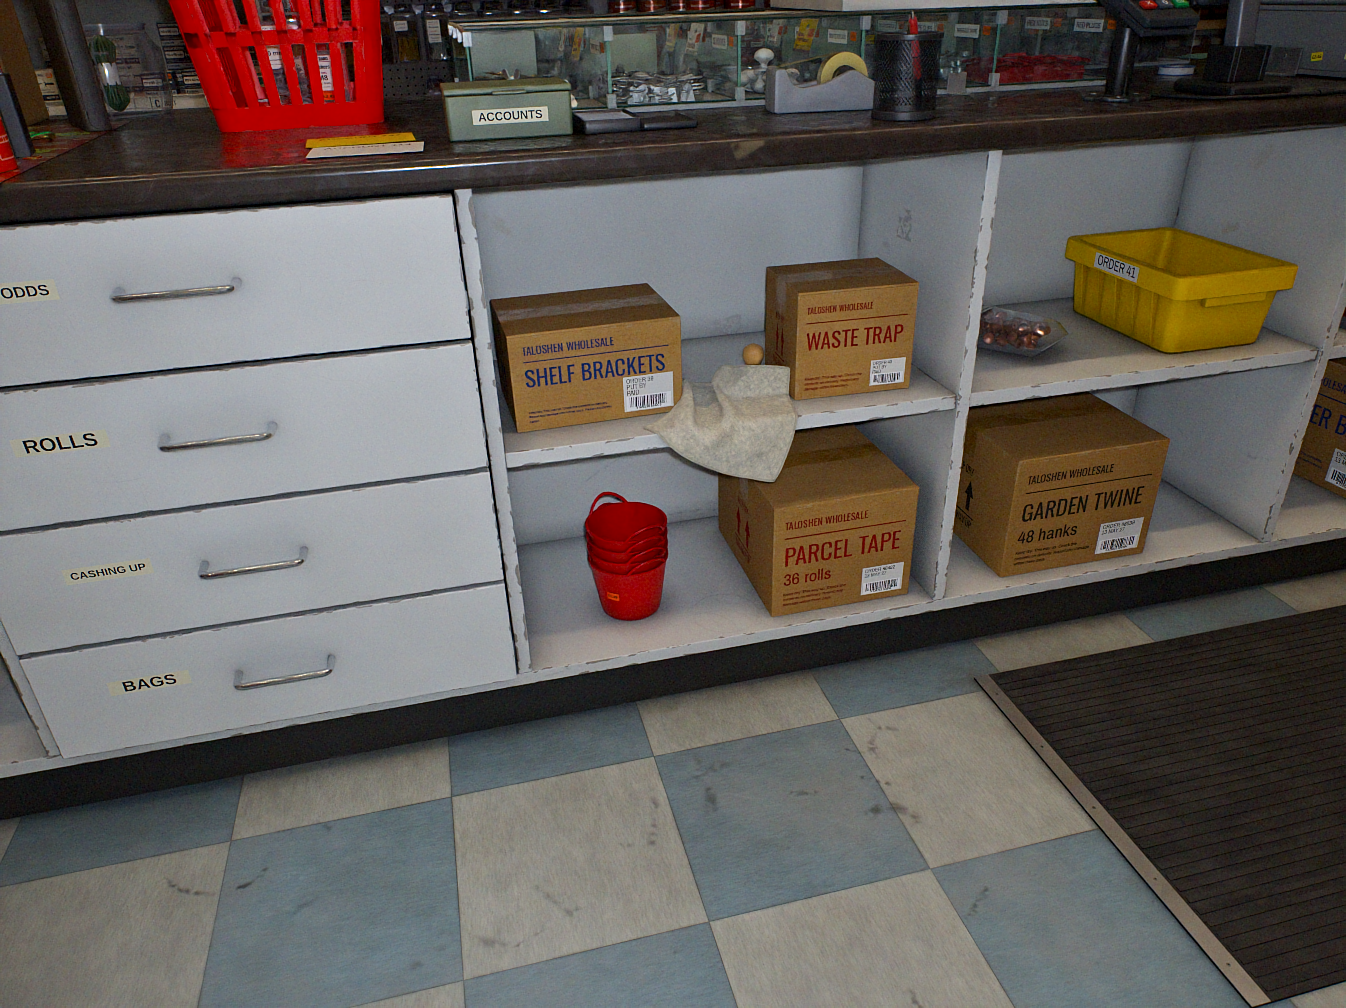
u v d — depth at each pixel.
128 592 1.198
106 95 1.512
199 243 1.034
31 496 1.114
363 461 1.194
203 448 1.138
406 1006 1.090
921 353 1.480
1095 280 1.640
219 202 1.019
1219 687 1.527
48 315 1.030
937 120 1.191
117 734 1.287
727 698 1.545
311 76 1.277
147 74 2.752
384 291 1.105
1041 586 1.608
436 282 1.115
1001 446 1.560
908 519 1.509
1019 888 1.207
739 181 1.546
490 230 1.486
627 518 1.561
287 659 1.298
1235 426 1.712
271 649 1.285
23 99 1.424
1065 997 1.077
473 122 1.133
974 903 1.190
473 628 1.349
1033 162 1.657
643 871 1.247
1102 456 1.548
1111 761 1.392
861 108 1.307
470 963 1.136
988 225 1.274
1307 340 1.543
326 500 1.206
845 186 1.594
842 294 1.329
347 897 1.224
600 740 1.467
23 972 1.142
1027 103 1.323
